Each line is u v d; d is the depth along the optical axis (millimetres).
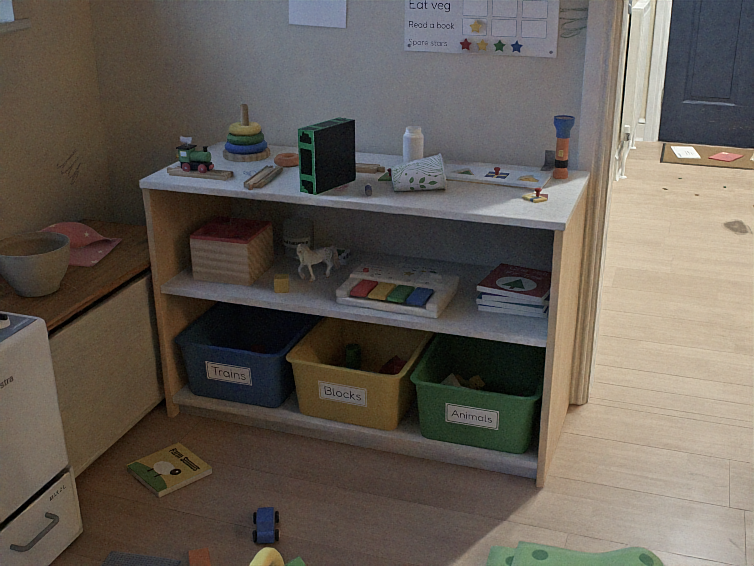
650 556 1696
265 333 2505
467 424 2021
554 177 2040
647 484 2009
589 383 2320
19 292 1936
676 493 1976
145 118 2469
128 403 2160
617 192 4046
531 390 2275
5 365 1565
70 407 1945
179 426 2250
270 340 2507
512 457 2007
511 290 1969
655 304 2913
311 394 2139
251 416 2205
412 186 1929
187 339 2255
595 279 2203
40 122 2273
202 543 1833
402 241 2310
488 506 1942
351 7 2165
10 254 1987
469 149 2198
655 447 2147
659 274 3149
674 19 4662
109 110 2498
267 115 2343
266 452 2141
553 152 2130
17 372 1597
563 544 1823
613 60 2001
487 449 2038
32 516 1677
